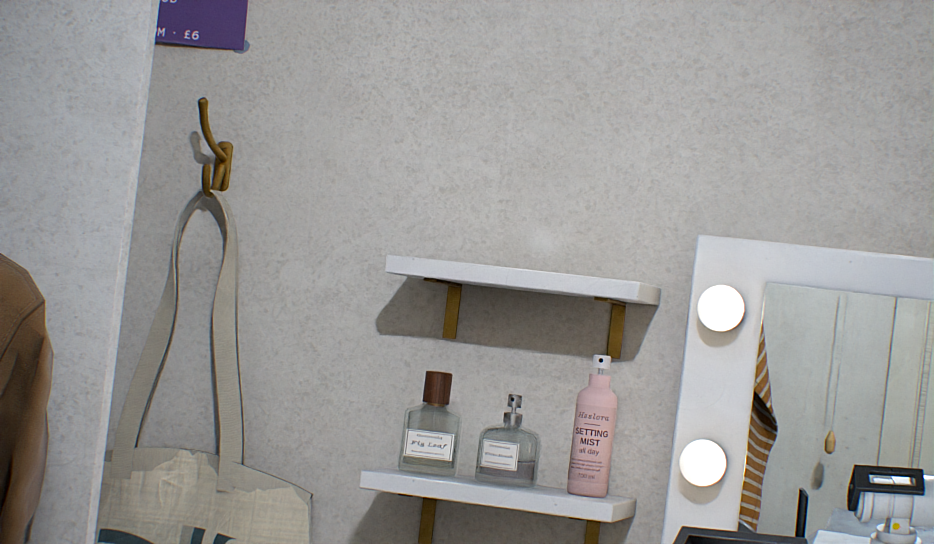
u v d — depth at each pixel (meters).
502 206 2.303
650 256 2.263
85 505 1.889
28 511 1.827
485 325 2.301
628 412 2.261
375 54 2.343
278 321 2.355
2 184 1.922
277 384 2.352
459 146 2.317
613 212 2.274
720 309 2.145
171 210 2.390
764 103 2.243
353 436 2.329
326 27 2.358
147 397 2.341
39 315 1.819
